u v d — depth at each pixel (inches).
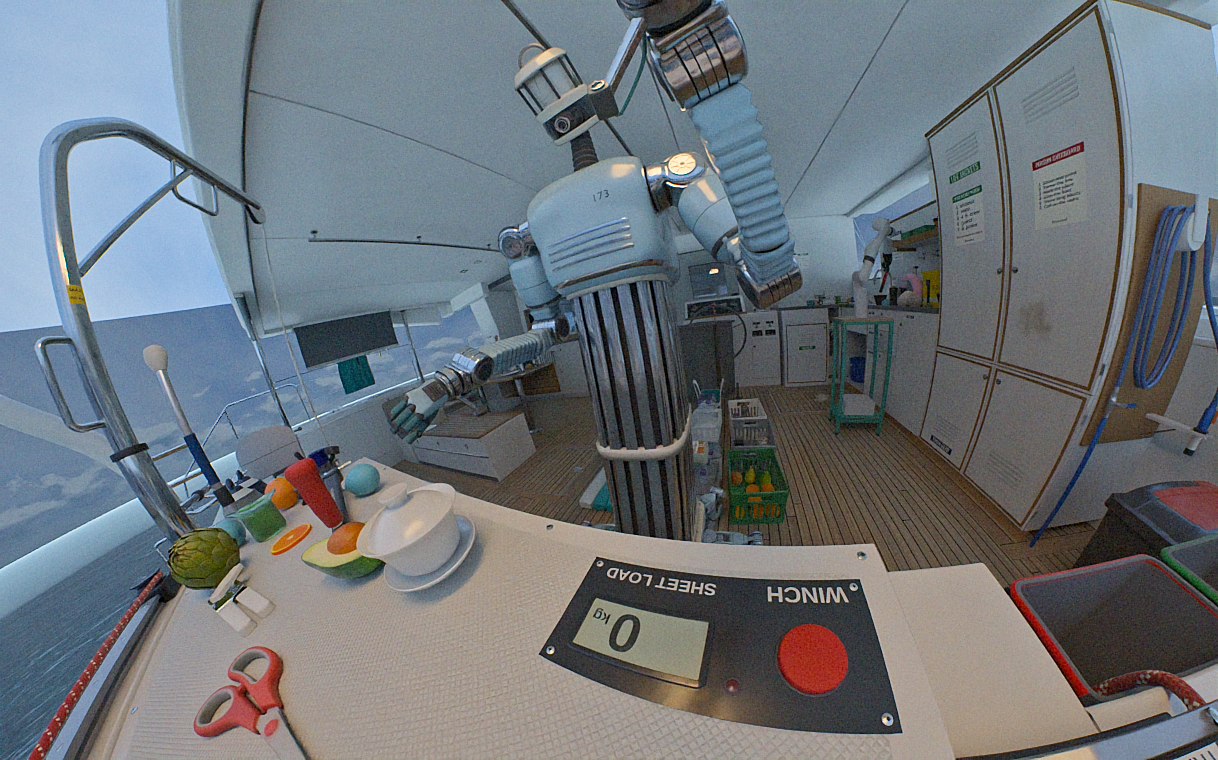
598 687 3.69
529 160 41.21
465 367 17.53
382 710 2.68
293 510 11.96
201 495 10.85
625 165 14.58
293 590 5.36
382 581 6.50
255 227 19.39
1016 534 15.76
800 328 94.27
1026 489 15.11
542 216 17.67
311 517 10.89
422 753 2.11
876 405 66.47
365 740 1.98
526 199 57.84
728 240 14.24
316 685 2.65
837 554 5.18
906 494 34.66
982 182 14.50
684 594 5.46
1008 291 16.51
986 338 22.47
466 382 17.36
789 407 85.98
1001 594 2.57
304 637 3.76
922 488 33.90
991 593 2.78
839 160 43.67
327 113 12.50
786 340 98.68
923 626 3.31
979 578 3.30
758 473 54.88
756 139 5.90
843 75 18.09
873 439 54.04
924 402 41.51
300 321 63.85
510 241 20.60
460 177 39.06
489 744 2.52
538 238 19.00
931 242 40.42
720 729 2.56
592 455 83.93
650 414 22.91
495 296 157.71
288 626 3.91
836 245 92.70
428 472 92.77
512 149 36.07
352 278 58.50
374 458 98.28
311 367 70.99
